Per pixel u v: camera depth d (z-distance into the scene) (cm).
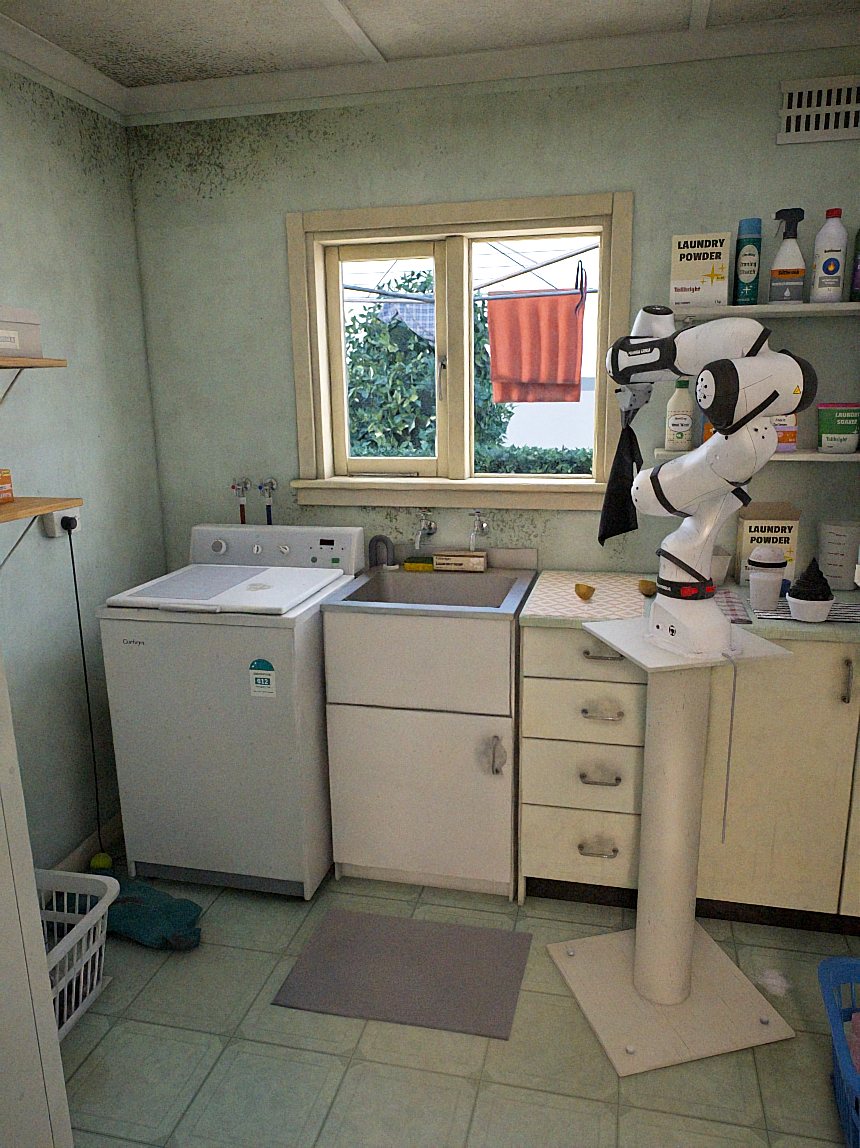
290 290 272.1
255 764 236.2
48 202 239.3
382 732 240.8
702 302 233.8
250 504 294.8
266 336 279.2
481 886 251.0
